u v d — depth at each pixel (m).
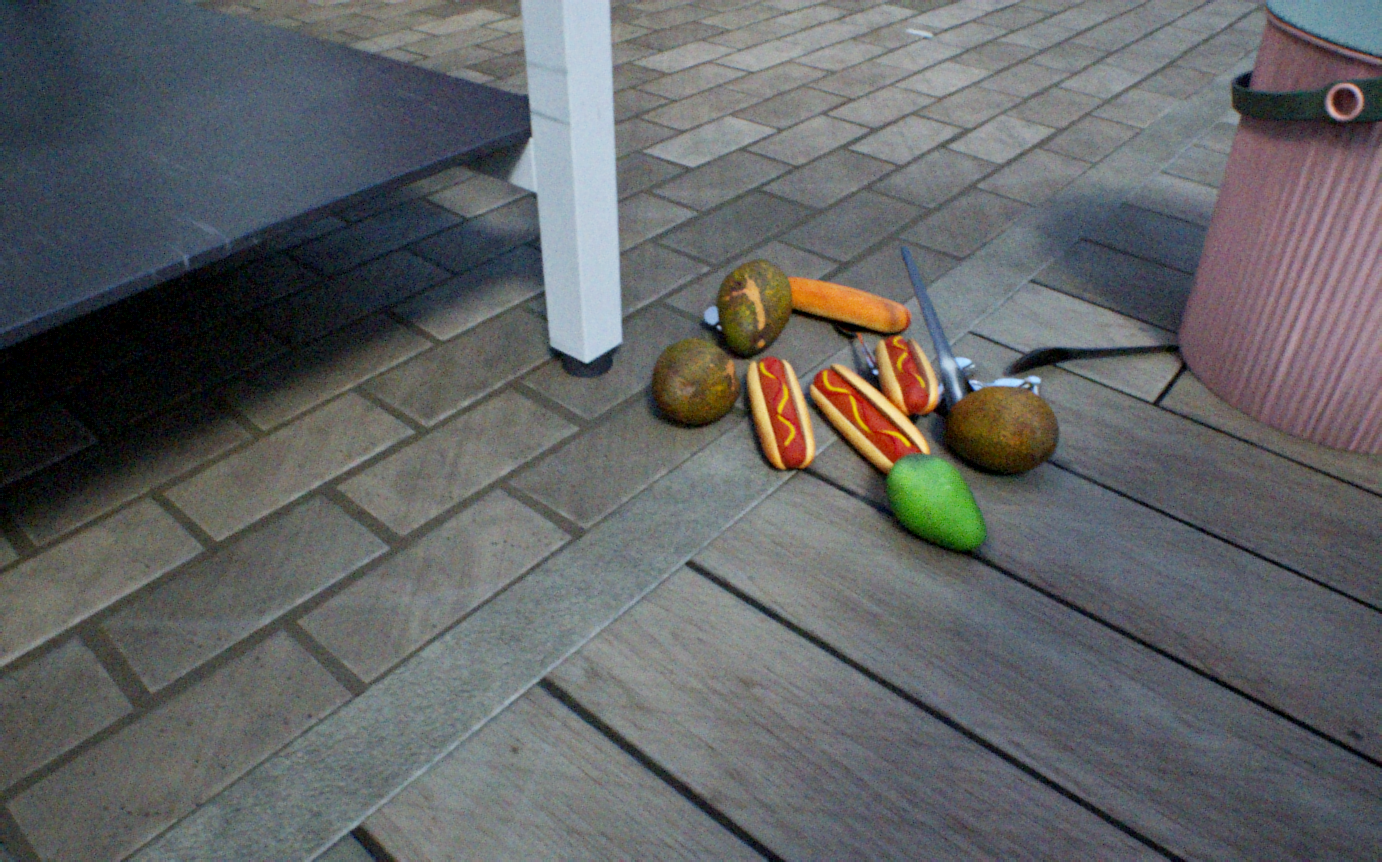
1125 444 0.842
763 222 1.208
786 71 1.713
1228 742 0.594
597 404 0.897
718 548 0.742
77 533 0.758
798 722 0.614
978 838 0.547
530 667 0.651
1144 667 0.644
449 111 0.836
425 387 0.917
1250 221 0.825
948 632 0.672
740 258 1.131
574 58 0.747
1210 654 0.652
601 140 0.807
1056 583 0.709
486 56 1.799
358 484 0.807
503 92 0.876
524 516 0.773
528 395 0.910
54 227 0.659
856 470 0.815
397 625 0.682
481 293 1.063
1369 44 0.686
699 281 1.085
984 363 0.946
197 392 0.917
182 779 0.580
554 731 0.609
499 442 0.851
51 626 0.676
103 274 0.600
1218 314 0.883
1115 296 1.055
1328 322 0.785
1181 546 0.738
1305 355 0.812
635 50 1.822
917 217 1.223
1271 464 0.818
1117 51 1.855
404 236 1.181
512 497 0.791
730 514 0.774
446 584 0.714
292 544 0.746
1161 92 1.649
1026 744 0.598
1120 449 0.837
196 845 0.543
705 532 0.757
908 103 1.574
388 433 0.859
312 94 0.882
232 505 0.785
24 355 0.974
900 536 0.751
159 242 0.636
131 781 0.578
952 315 1.023
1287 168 0.774
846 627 0.677
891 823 0.556
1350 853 0.530
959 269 1.106
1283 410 0.847
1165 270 1.106
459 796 0.571
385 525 0.767
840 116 1.524
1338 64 0.705
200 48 1.021
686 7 2.089
